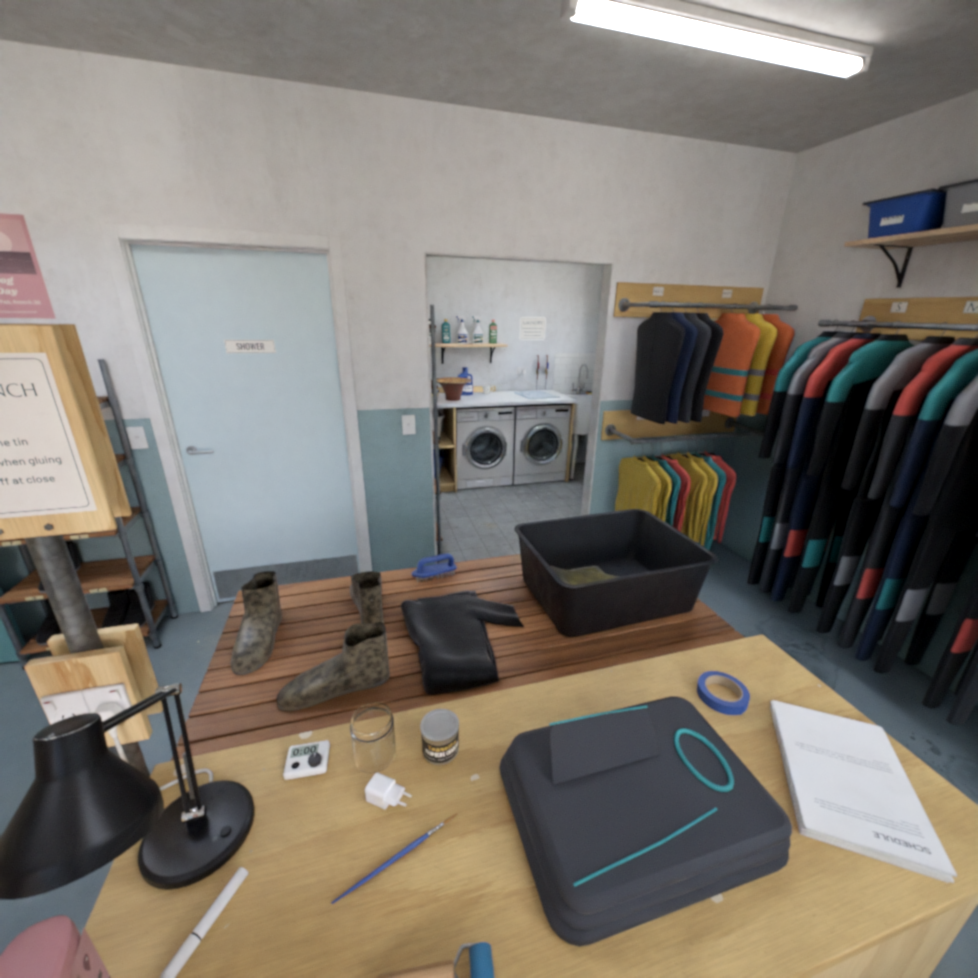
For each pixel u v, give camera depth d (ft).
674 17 4.948
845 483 6.967
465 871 2.438
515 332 16.243
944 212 6.842
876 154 7.992
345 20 5.335
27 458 2.127
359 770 2.961
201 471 8.507
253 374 8.185
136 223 6.865
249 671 3.943
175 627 8.751
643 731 2.844
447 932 2.198
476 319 15.709
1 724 6.673
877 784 2.850
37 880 1.349
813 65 5.633
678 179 8.888
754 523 11.240
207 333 7.772
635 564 5.756
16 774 5.970
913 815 2.676
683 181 8.928
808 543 8.120
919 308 7.540
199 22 5.425
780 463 8.568
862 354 6.886
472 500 14.879
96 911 2.249
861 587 7.321
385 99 7.179
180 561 8.782
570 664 4.140
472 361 16.177
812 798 2.760
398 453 9.240
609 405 10.210
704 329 8.269
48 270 6.772
